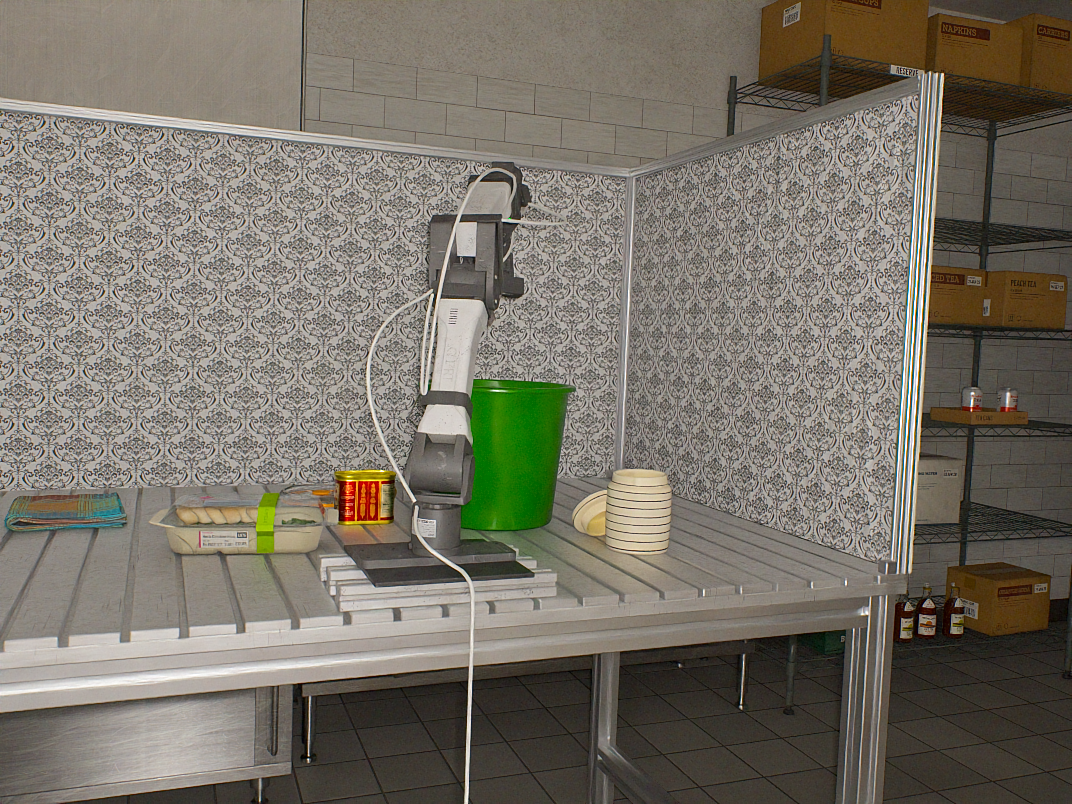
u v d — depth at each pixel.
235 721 2.144
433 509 1.166
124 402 1.809
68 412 1.775
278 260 1.894
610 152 3.228
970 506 3.735
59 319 1.757
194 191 1.826
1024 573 3.440
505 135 3.092
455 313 1.261
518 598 1.156
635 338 2.151
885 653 1.373
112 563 1.254
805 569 1.366
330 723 2.791
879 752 1.384
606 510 1.455
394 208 1.971
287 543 1.335
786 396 1.633
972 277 3.221
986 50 3.168
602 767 2.158
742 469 1.753
